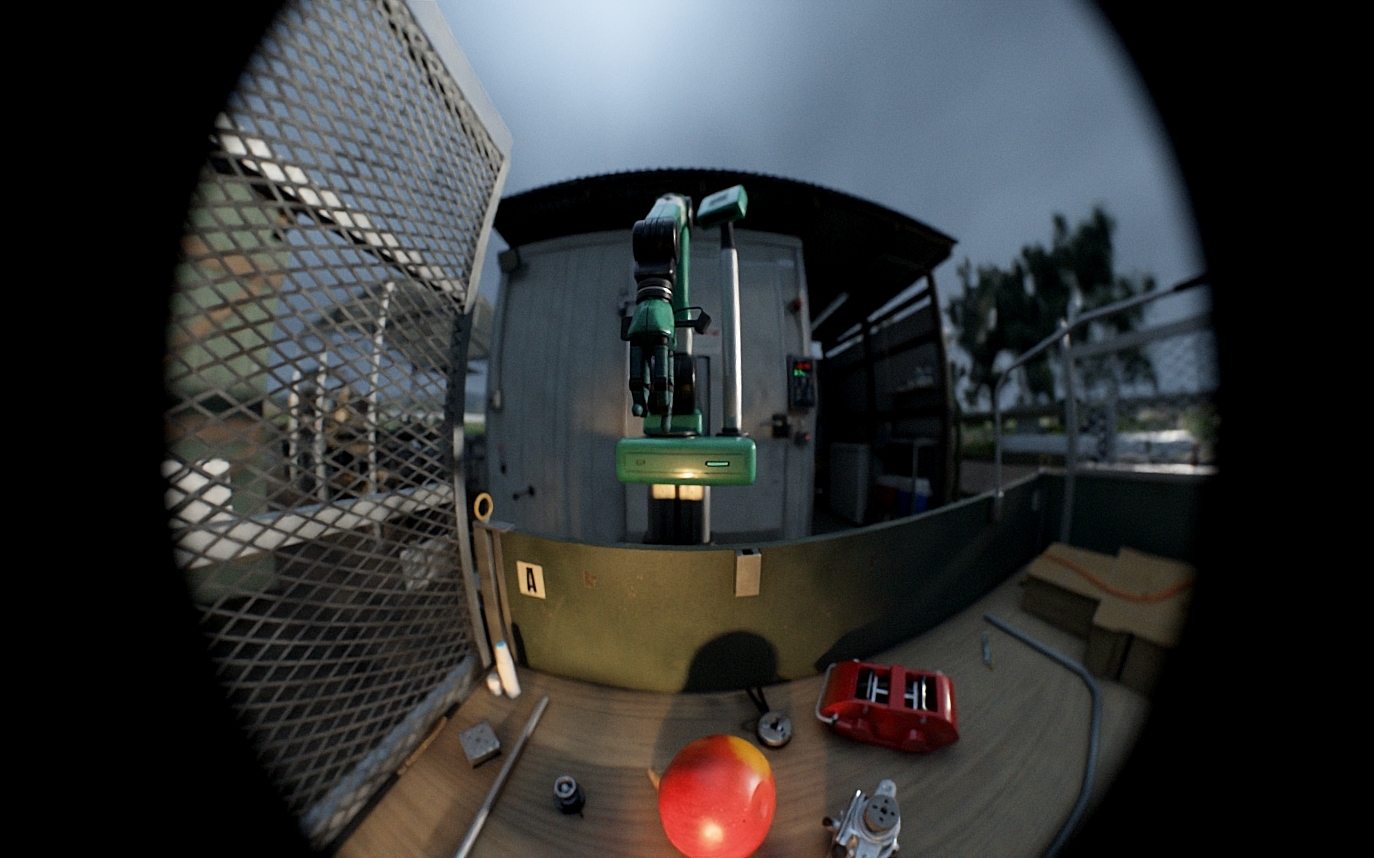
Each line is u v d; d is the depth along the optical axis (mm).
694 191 1699
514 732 261
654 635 434
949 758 142
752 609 440
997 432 460
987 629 332
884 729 230
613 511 1714
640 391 370
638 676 427
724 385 714
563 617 432
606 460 1734
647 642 433
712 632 436
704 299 1717
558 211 1755
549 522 1698
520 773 196
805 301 1824
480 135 341
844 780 196
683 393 560
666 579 442
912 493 1864
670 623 436
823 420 4396
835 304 2731
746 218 1949
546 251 1814
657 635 434
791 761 255
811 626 439
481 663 364
